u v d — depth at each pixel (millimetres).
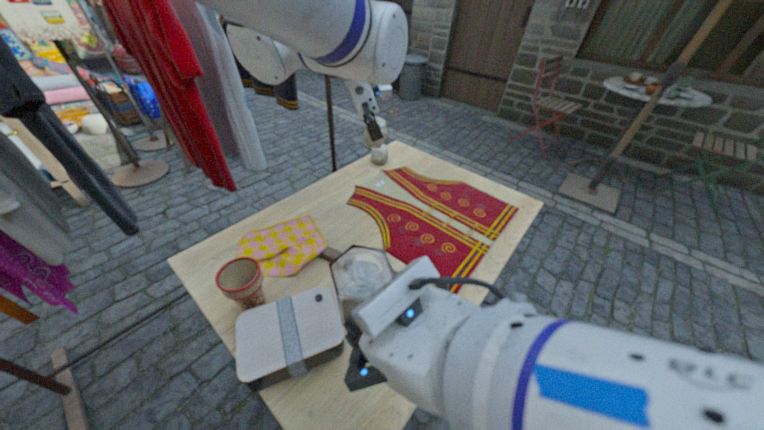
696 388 98
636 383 108
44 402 1039
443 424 1039
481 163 2557
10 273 707
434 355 199
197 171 2243
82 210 1833
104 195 699
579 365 124
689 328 1391
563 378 123
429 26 3488
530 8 2850
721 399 92
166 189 2044
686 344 1329
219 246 710
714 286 1597
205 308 579
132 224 787
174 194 2004
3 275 703
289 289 623
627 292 1534
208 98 955
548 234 1866
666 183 2261
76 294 1375
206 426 1003
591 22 2572
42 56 3613
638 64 2524
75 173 632
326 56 307
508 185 2295
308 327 492
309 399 464
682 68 1606
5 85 476
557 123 3071
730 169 1900
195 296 599
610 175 2503
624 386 108
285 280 640
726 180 2438
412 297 249
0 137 760
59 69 3369
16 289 712
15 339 1203
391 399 470
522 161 2624
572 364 126
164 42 623
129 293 1391
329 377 491
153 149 2447
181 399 1062
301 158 2476
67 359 1125
